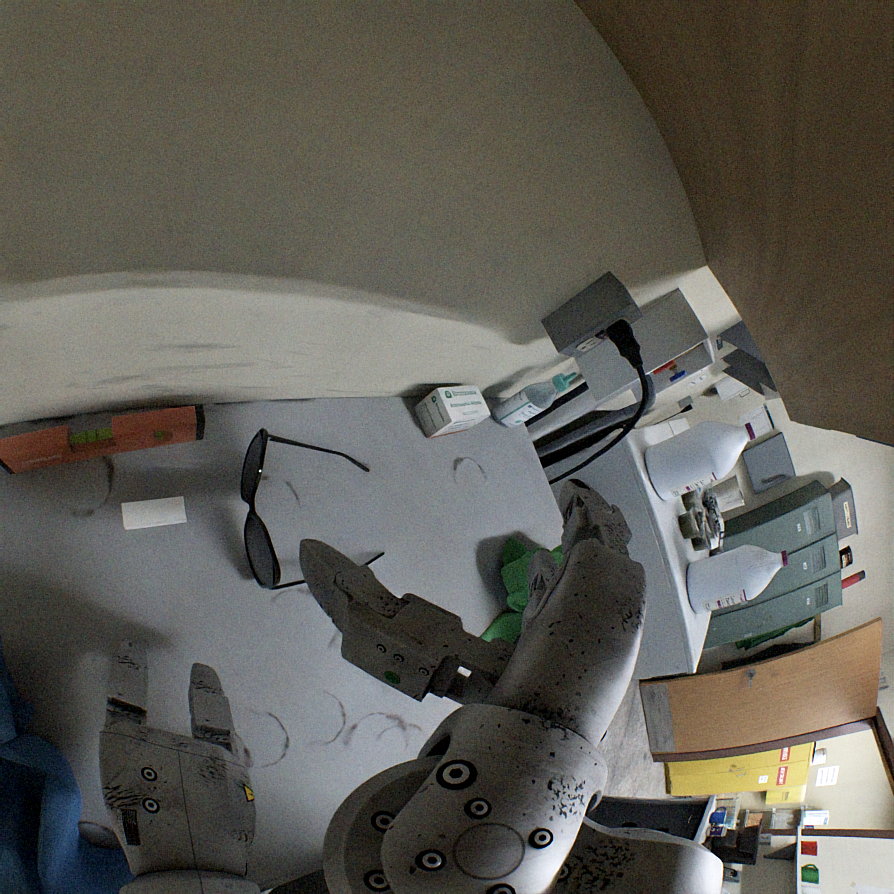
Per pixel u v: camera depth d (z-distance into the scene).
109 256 0.114
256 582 0.274
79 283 0.112
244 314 0.225
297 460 0.350
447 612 0.117
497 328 0.390
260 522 0.246
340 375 0.371
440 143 0.148
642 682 2.106
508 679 0.081
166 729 0.155
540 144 0.159
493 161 0.169
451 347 0.400
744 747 1.228
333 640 0.294
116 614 0.176
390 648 0.098
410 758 0.272
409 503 0.419
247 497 0.269
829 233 0.051
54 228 0.070
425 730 0.299
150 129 0.066
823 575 1.200
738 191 0.109
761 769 1.093
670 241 0.290
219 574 0.255
